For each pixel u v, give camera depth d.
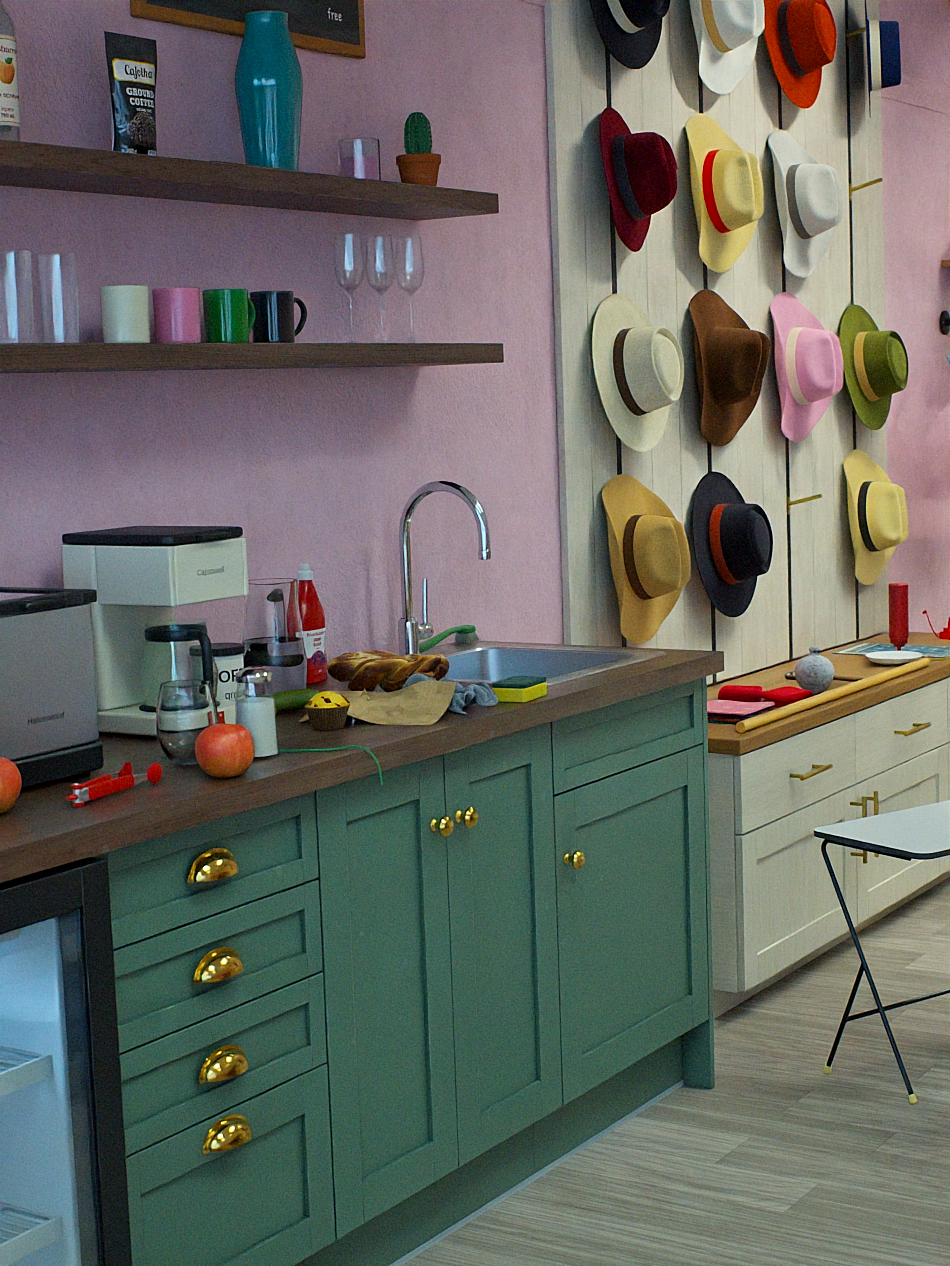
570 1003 3.733
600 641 4.909
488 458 4.515
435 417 4.339
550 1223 3.572
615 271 4.913
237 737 2.903
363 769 3.112
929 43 6.616
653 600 5.009
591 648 4.204
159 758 3.104
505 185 4.537
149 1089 2.803
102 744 3.250
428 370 4.312
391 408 4.205
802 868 4.905
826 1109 4.083
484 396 4.493
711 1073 4.224
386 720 3.362
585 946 3.788
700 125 5.230
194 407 3.700
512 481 4.600
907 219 6.507
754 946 4.678
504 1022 3.561
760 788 4.676
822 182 5.569
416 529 4.294
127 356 3.260
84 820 2.657
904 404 6.531
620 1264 3.392
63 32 3.394
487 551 4.021
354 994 3.192
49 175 3.171
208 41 3.697
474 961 3.460
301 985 3.066
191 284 3.682
